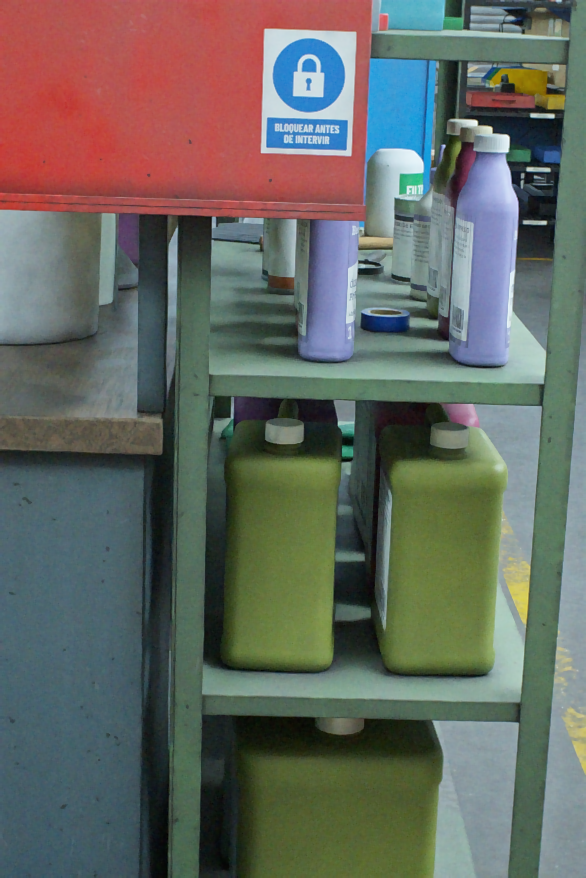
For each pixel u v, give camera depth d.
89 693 1.806
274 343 1.868
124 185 1.638
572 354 1.697
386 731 1.957
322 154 1.633
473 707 1.799
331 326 1.757
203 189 1.640
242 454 1.804
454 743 3.023
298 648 1.846
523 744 1.807
